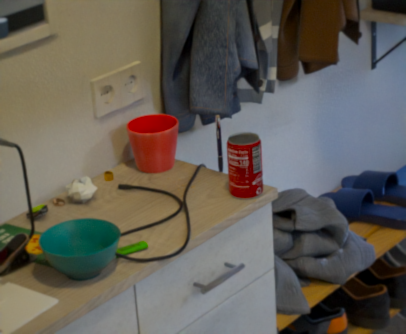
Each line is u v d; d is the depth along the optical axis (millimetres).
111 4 2291
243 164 2165
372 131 3202
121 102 2360
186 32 2311
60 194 2276
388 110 3246
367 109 3154
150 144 2297
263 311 2321
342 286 2809
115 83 2333
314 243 2620
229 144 2168
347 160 3131
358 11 2689
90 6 2247
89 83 2291
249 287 2263
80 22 2235
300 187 2977
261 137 2792
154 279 2024
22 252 1998
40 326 1817
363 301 2782
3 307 1870
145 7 2370
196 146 2602
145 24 2381
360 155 3179
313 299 2564
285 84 2823
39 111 2202
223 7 2289
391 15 2953
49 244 1974
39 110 2202
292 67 2716
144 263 1989
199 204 2194
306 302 2527
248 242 2226
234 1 2293
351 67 3043
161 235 2083
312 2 2596
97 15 2267
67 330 1876
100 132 2347
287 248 2617
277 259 2517
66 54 2225
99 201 2234
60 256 1888
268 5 2478
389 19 2955
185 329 2128
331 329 2638
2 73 2109
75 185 2210
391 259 3010
